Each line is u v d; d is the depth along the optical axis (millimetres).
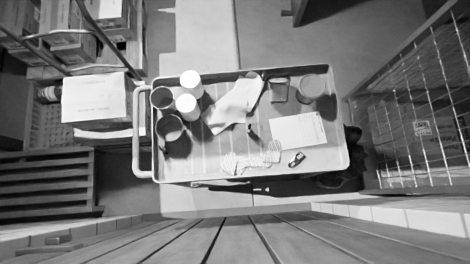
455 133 1652
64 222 1443
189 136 1061
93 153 1733
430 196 1385
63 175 1672
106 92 1289
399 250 485
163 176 1032
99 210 1744
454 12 969
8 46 1696
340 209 1255
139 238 928
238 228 997
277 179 1608
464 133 1650
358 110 1757
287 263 452
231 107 1040
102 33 1049
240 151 1037
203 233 926
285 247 586
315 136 1035
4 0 1652
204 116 1075
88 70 1897
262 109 1071
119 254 646
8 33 1002
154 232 1097
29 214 1629
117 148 1685
